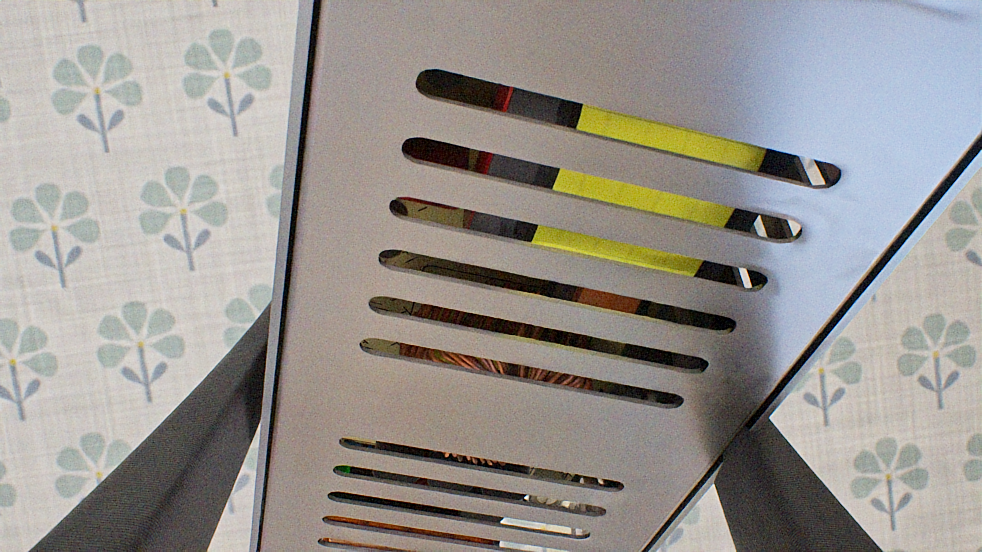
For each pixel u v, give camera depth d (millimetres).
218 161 387
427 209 125
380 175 80
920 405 419
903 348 415
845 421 417
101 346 391
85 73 380
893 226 82
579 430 108
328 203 82
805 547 86
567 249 96
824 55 69
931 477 422
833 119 73
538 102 89
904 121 73
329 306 93
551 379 130
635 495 119
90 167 383
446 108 74
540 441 111
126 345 392
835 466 419
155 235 388
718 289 89
